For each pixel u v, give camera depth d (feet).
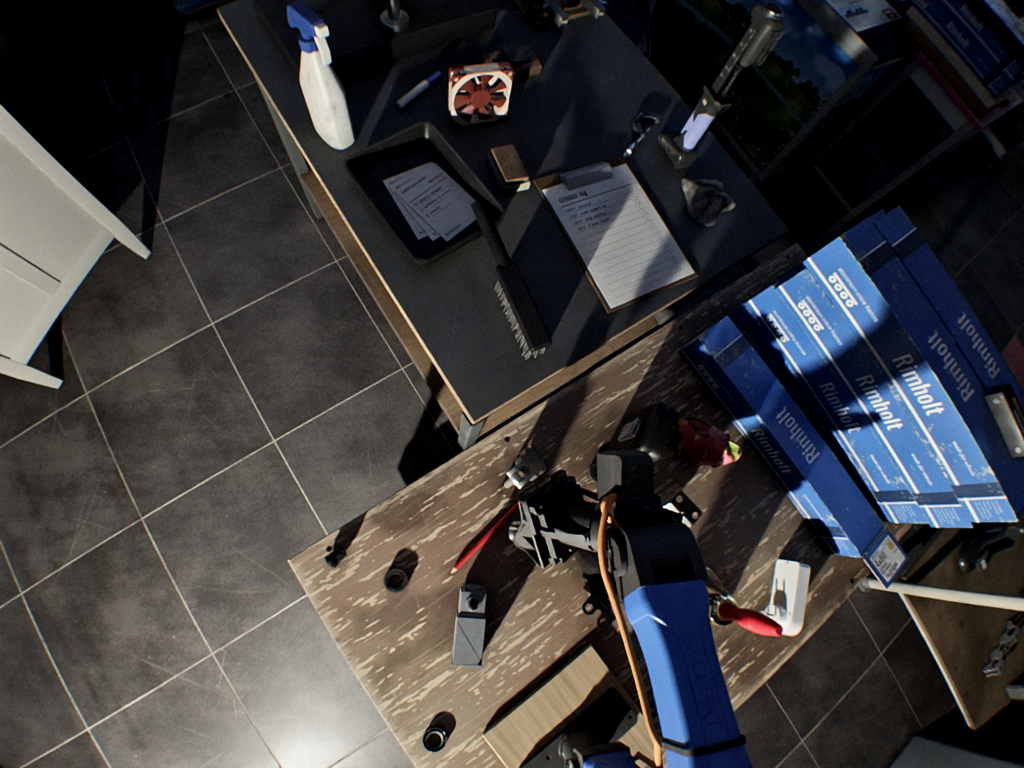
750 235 3.023
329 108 2.375
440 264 2.618
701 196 2.904
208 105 5.519
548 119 2.987
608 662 2.289
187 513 4.427
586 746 1.848
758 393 2.503
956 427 1.848
